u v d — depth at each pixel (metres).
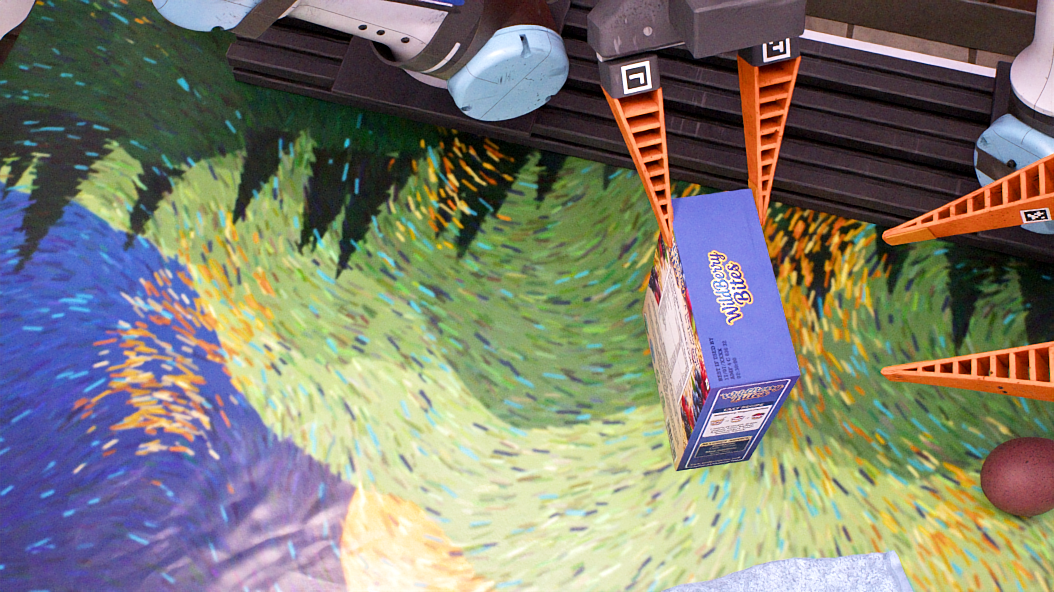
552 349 0.978
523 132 1.012
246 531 0.915
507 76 0.834
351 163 1.053
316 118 1.073
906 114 1.026
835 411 0.955
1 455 0.941
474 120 1.017
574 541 0.911
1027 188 0.742
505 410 0.955
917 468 0.934
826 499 0.924
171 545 0.910
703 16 0.640
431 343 0.980
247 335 0.984
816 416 0.953
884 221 1.016
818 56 1.055
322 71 1.046
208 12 0.689
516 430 0.948
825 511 0.920
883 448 0.941
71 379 0.967
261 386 0.965
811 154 1.009
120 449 0.942
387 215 1.031
